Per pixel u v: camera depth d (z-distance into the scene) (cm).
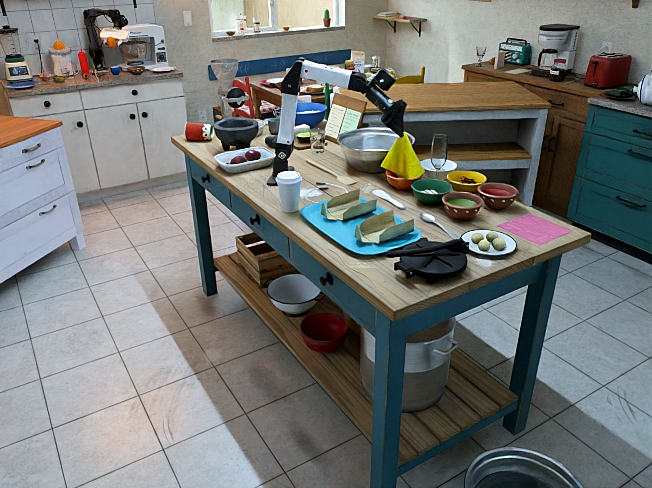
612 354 263.3
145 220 400.4
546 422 226.3
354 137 243.7
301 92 423.5
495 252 167.3
